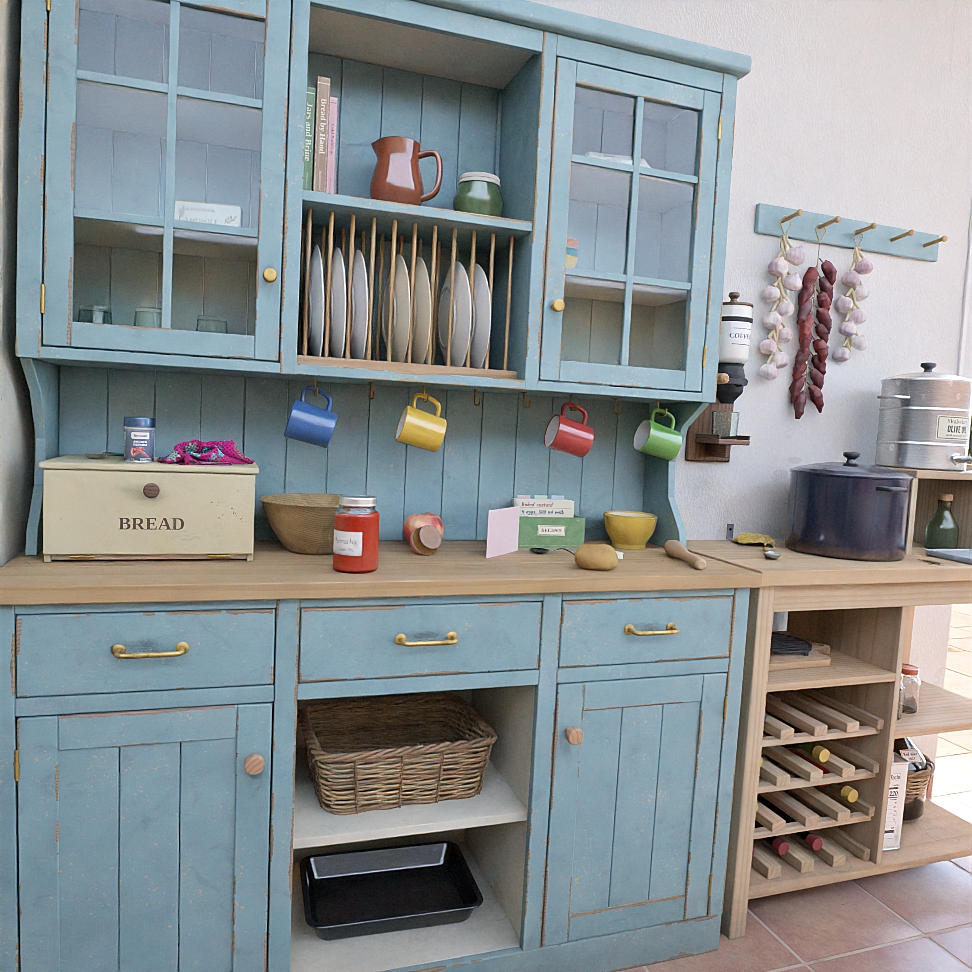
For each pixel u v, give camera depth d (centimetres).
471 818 154.0
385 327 171.5
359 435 180.5
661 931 167.9
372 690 141.9
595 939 162.6
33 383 142.2
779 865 184.9
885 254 227.5
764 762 189.6
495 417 190.9
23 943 126.4
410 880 179.8
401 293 158.5
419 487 186.3
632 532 187.5
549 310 164.9
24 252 132.7
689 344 176.7
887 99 223.4
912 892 199.5
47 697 124.5
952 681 384.2
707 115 172.9
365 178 175.6
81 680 125.8
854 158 221.4
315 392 161.9
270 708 136.1
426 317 158.9
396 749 153.5
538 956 158.5
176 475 143.8
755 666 172.4
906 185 228.4
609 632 156.7
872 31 219.6
